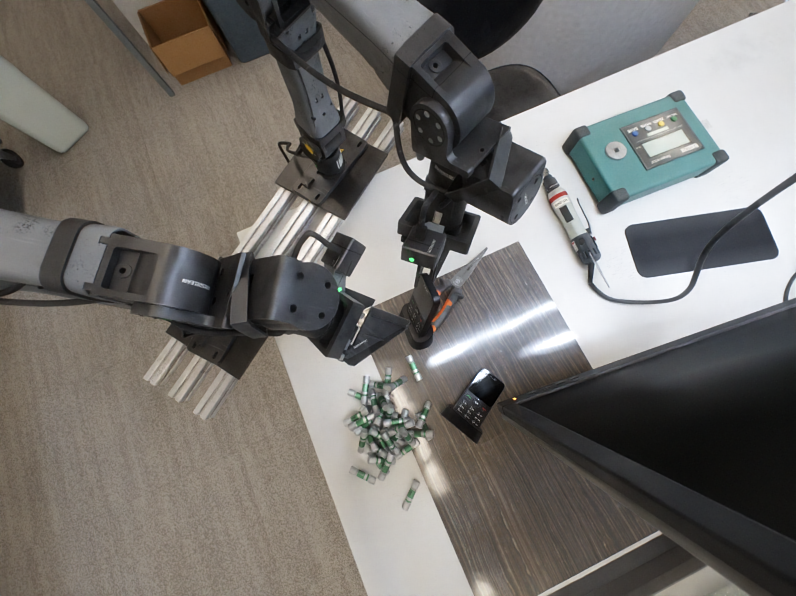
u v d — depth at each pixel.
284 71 0.426
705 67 0.767
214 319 0.272
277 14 0.333
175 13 1.730
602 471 0.185
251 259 0.288
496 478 0.581
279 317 0.247
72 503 1.351
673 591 0.538
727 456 0.164
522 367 0.623
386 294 0.666
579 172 0.715
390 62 0.267
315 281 0.273
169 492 1.350
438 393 0.617
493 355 0.630
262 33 0.339
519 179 0.299
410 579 0.553
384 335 0.408
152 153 1.722
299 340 0.650
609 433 0.230
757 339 0.320
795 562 0.099
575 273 0.664
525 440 0.594
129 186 1.681
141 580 1.281
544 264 0.670
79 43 1.906
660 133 0.663
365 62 1.815
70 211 1.658
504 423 0.601
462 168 0.299
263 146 1.712
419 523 0.571
